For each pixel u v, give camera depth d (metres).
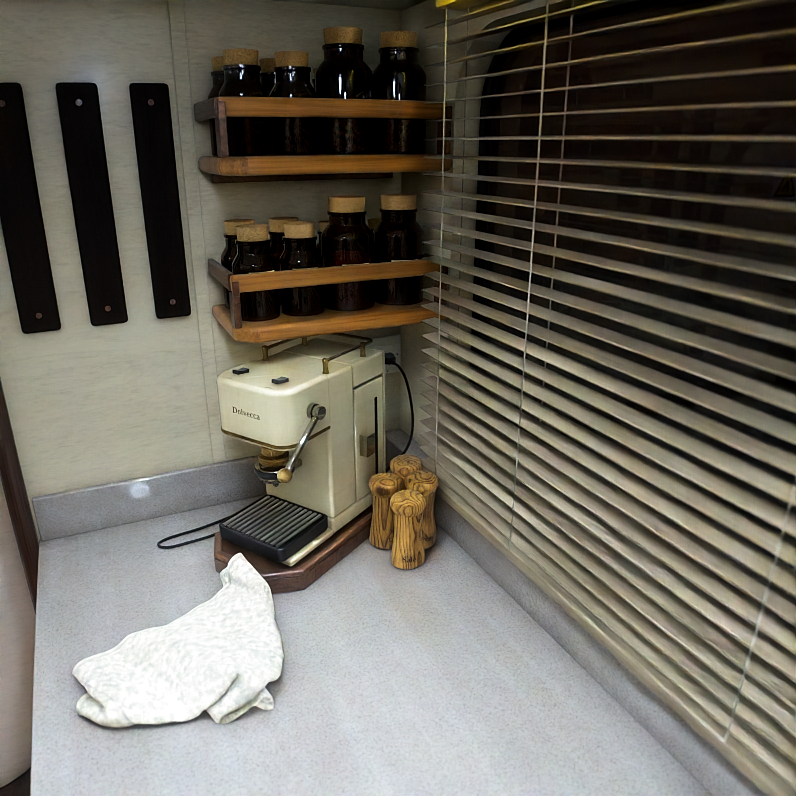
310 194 1.227
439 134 1.104
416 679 0.900
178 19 1.036
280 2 1.094
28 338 1.102
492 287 1.228
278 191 1.200
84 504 1.222
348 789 0.741
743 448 0.602
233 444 1.328
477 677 0.903
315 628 0.997
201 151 1.122
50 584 1.092
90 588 1.084
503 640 0.971
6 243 1.028
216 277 1.127
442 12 1.064
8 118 0.972
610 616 0.829
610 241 0.716
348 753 0.787
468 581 1.105
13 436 1.138
